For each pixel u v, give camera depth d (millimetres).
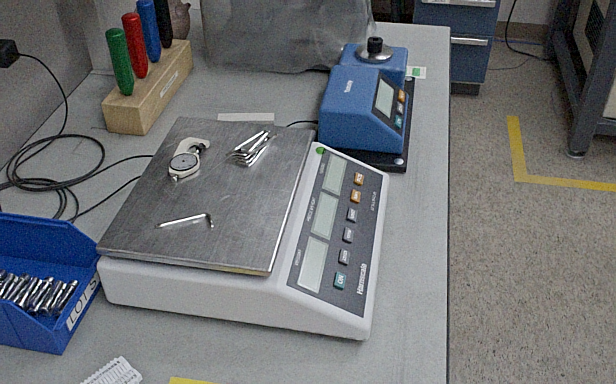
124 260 725
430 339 739
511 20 3185
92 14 1181
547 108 2725
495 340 1767
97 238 881
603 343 1750
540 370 1687
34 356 725
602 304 1862
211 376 703
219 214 751
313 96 1179
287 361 717
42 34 1136
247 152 826
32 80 1122
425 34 1380
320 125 993
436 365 711
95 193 959
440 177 981
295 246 745
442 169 997
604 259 2008
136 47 1065
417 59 1289
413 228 890
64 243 804
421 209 922
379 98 1011
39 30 1124
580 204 2222
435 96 1173
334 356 722
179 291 722
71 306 725
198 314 744
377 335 744
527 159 2435
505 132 2583
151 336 747
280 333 748
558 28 2948
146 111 1071
